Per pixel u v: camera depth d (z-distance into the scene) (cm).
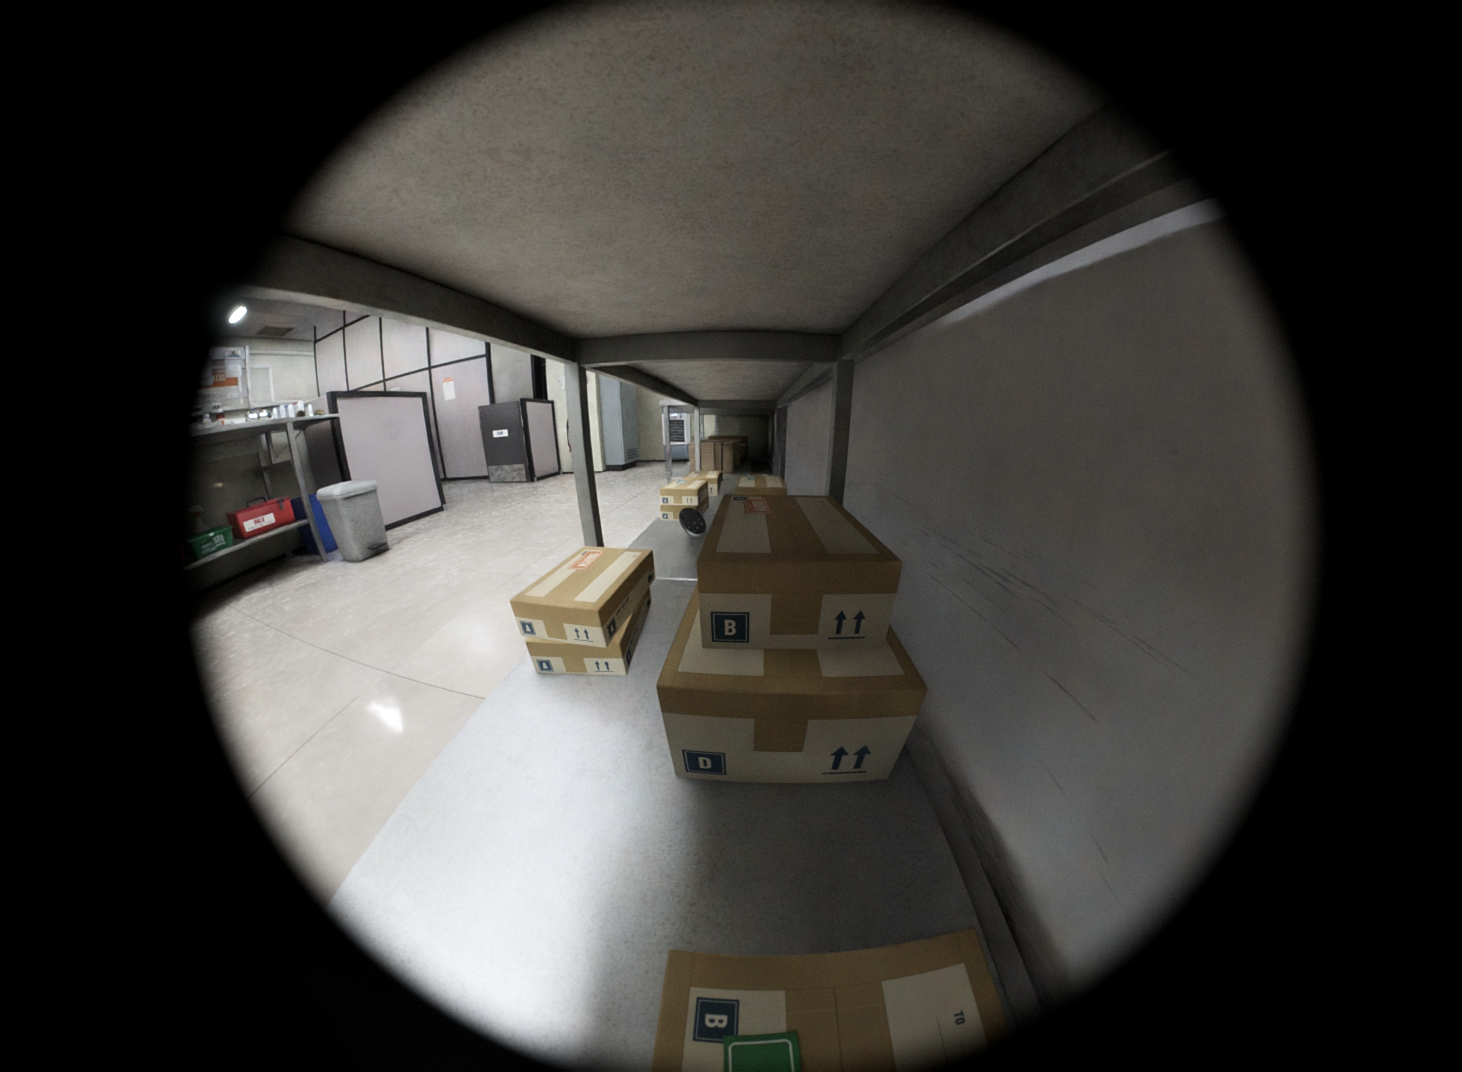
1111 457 16.8
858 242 21.8
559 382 343.0
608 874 17.7
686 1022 6.4
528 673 38.3
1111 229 11.5
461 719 48.4
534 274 24.5
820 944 13.8
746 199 17.1
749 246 23.5
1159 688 12.1
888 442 57.7
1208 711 8.7
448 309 23.0
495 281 24.0
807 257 25.1
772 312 40.5
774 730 23.7
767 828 22.5
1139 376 13.7
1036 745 21.3
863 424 71.1
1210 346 8.6
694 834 21.8
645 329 47.0
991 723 27.7
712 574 24.3
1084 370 18.1
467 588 97.6
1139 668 13.8
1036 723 21.9
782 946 13.8
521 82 5.9
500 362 442.0
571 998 8.9
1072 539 20.5
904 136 10.3
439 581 100.4
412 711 46.7
